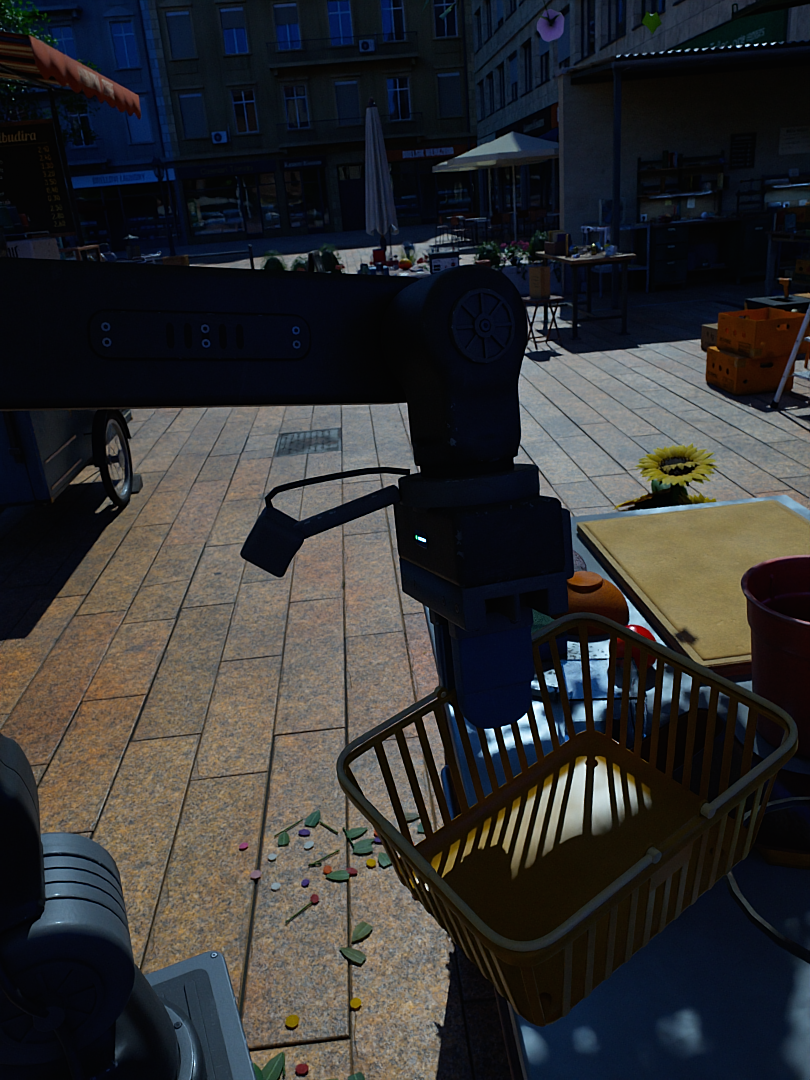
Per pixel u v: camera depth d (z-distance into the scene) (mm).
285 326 406
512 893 406
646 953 637
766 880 693
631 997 604
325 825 2101
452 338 377
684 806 431
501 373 391
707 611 1088
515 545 379
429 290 377
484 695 419
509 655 418
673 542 1302
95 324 371
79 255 4501
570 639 1087
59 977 432
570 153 11327
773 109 11323
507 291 388
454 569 377
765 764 345
